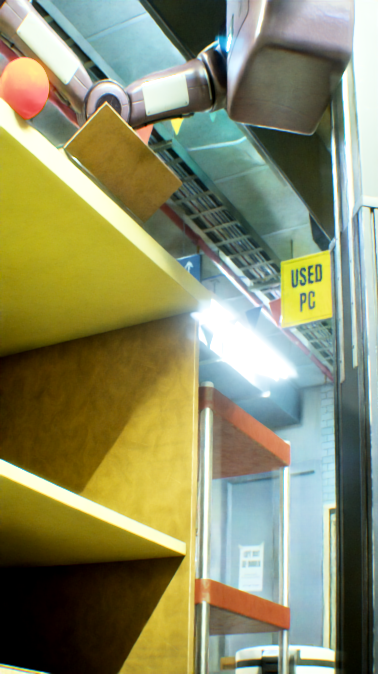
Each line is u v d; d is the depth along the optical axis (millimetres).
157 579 1677
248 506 7554
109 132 1689
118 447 1801
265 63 1547
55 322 1865
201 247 5301
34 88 1318
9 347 1985
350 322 1497
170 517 1698
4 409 1984
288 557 2080
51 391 1927
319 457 7282
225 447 2026
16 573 1849
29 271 1678
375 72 1585
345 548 1431
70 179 1434
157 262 1644
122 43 4022
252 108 1658
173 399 1765
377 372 1408
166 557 1680
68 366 1921
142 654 1650
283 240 5478
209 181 4641
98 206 1496
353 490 1420
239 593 1832
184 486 1701
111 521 1466
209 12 3572
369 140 1540
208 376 6633
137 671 1645
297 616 7066
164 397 1776
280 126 1701
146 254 1613
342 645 1395
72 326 1879
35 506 1388
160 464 1741
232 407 1908
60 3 3803
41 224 1532
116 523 1478
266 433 2043
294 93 1614
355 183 1533
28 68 1318
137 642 1662
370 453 1365
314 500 7264
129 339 1857
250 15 1542
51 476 1868
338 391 1530
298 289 4796
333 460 7212
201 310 1795
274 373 6692
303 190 4242
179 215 5279
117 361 1858
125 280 1697
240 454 2067
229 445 2013
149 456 1758
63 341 1946
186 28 3366
